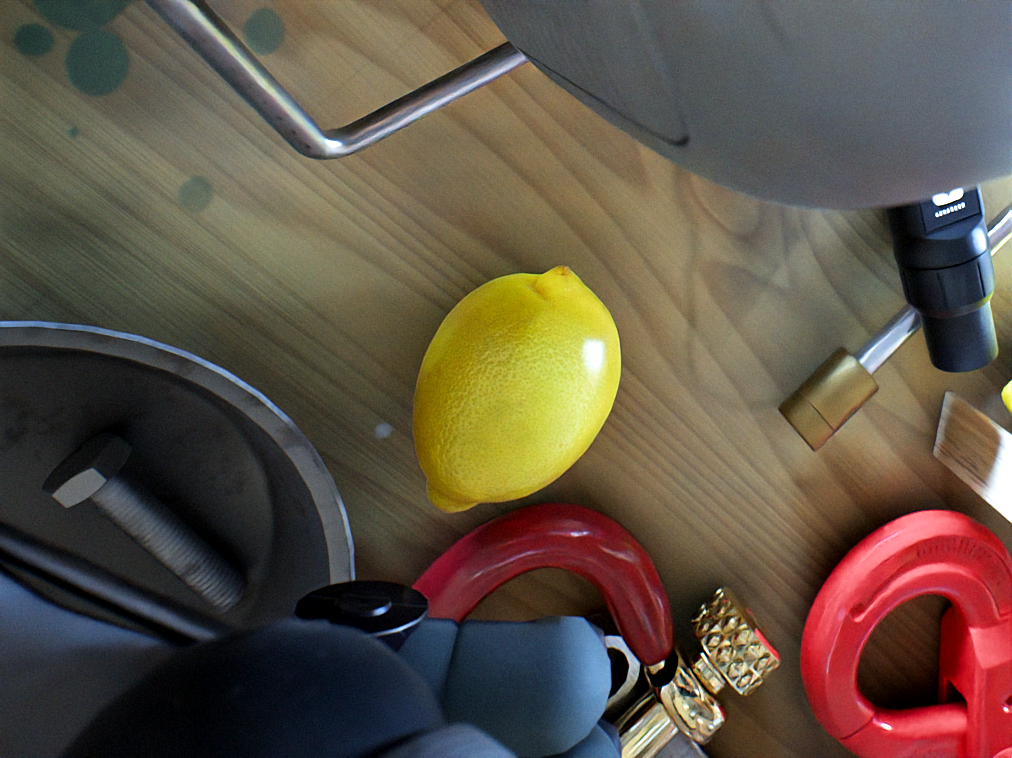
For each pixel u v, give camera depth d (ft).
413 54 0.871
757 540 1.087
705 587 1.067
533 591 0.985
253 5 0.814
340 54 0.846
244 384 0.740
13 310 0.772
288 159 0.840
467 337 0.797
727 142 0.183
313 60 0.838
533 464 0.799
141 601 0.198
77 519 0.801
